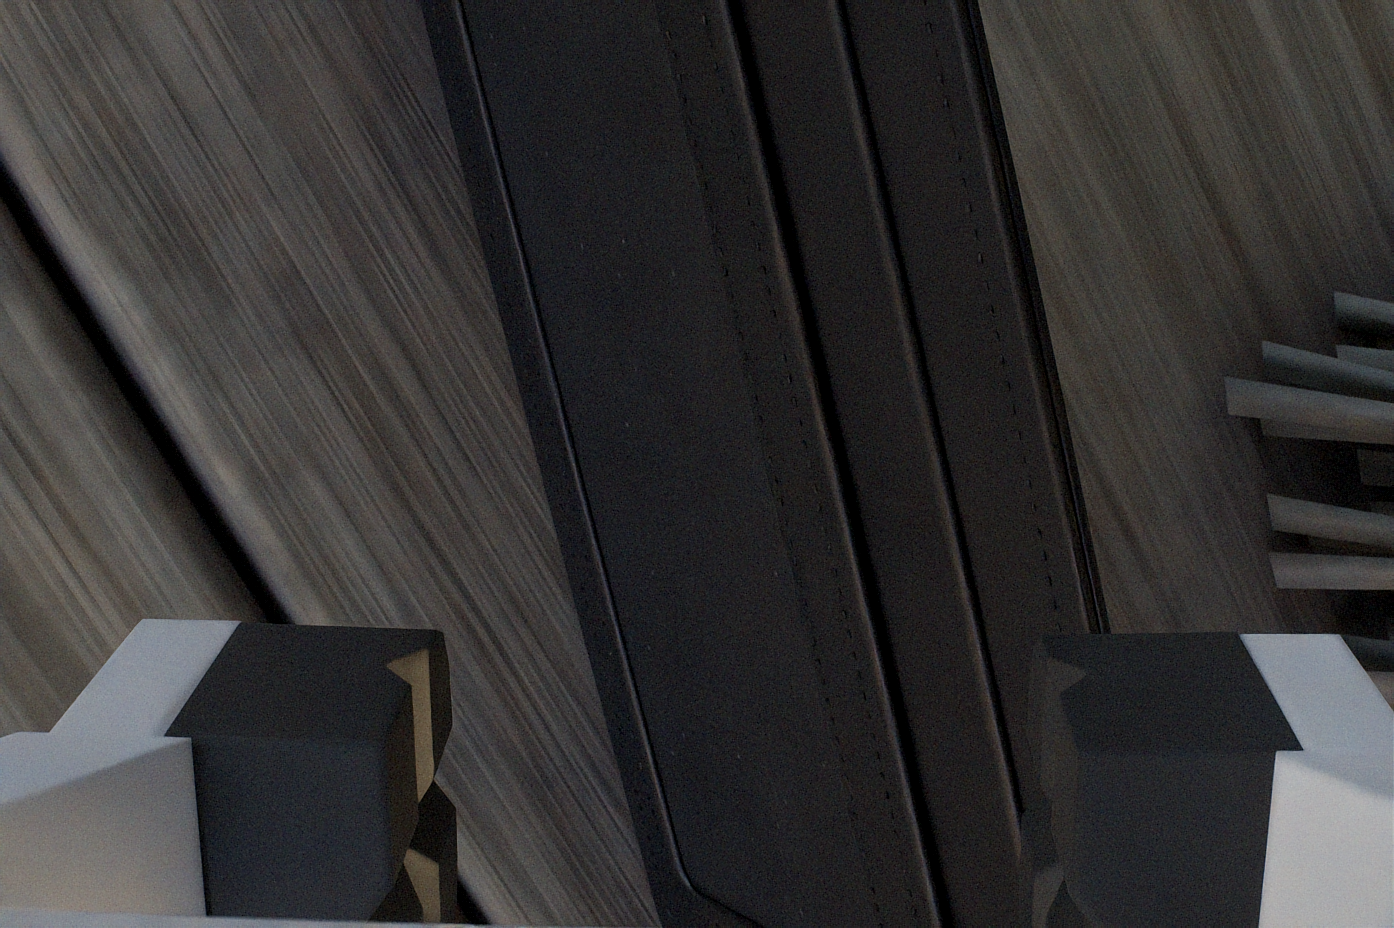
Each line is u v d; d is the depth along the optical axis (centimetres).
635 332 16.8
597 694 19.7
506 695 19.3
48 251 17.6
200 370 17.8
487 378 19.0
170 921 5.6
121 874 8.6
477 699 19.2
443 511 18.9
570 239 17.4
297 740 8.9
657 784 19.2
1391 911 8.3
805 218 14.1
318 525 18.4
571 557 19.2
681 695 18.2
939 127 12.6
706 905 19.0
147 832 8.7
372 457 18.5
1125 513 22.4
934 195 12.9
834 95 13.3
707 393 16.0
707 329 15.7
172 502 17.8
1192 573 22.8
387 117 18.4
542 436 18.9
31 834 8.2
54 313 17.3
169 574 17.8
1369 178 23.6
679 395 16.5
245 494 18.1
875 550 14.6
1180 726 9.1
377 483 18.6
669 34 14.6
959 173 12.6
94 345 17.7
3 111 16.9
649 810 19.5
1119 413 22.2
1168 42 22.2
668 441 16.9
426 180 18.6
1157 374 22.4
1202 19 22.4
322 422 18.3
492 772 19.3
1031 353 12.5
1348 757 8.7
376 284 18.5
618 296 16.9
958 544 13.8
